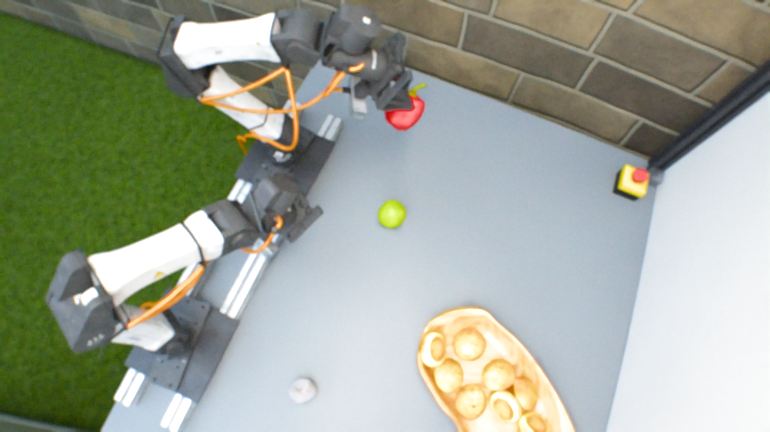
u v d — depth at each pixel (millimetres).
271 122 913
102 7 1787
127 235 1773
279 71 709
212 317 941
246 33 666
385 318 1004
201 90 772
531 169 1163
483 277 1049
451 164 1157
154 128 1966
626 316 1029
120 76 2068
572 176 1161
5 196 1810
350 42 656
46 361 1570
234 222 664
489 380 911
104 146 1921
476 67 1285
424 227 1089
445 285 1038
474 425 915
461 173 1149
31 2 1988
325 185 1119
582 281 1056
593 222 1115
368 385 949
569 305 1033
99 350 1599
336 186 1119
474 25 1145
